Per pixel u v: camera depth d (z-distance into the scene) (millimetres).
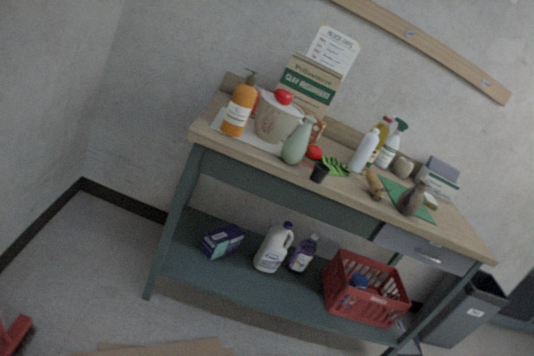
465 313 1829
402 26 1423
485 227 1921
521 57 1451
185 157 1786
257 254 1673
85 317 1252
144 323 1368
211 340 1428
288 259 1847
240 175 1185
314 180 1117
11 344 903
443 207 1568
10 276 1215
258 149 1159
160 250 1333
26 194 1260
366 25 1453
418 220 1248
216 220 1876
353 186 1250
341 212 1237
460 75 1503
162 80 1605
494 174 1755
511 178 1761
